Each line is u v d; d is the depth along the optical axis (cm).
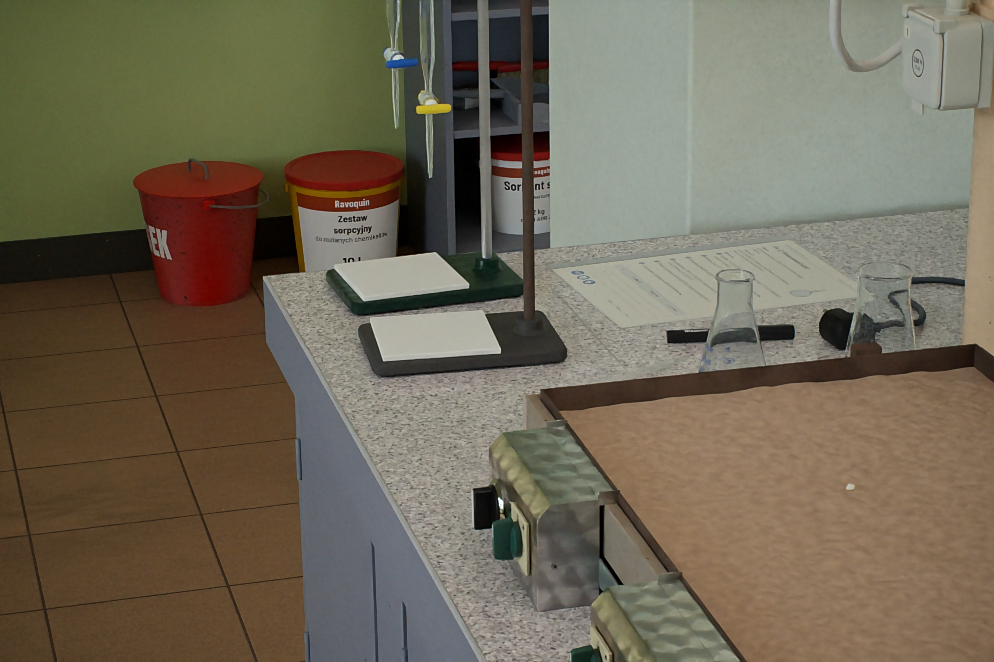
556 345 245.2
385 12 550.9
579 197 335.2
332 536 259.9
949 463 200.5
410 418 231.3
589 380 240.2
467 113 536.7
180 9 538.3
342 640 260.4
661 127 297.1
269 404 475.0
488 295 262.7
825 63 289.2
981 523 188.8
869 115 293.0
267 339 274.2
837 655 168.3
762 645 170.0
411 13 542.3
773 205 293.5
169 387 484.6
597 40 319.4
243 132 551.3
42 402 477.8
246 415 469.7
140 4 535.6
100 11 533.7
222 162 543.0
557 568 191.1
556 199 346.7
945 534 186.9
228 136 550.7
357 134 558.6
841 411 211.7
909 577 179.9
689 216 291.2
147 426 465.0
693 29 283.4
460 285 261.9
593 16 320.0
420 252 558.6
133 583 399.7
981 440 204.8
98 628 384.4
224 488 436.3
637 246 280.9
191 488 436.5
